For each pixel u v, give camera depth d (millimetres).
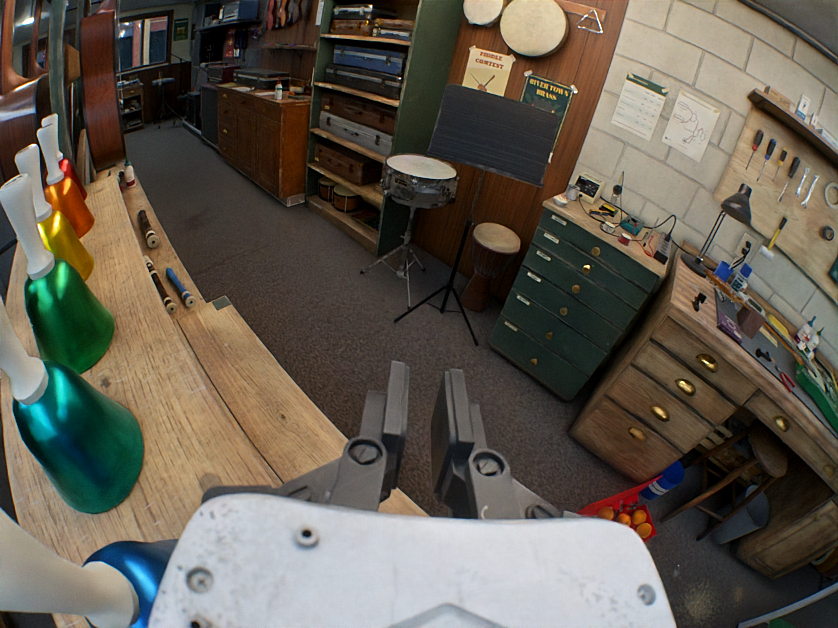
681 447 1089
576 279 1381
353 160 2211
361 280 2171
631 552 53
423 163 1767
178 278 947
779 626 452
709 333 879
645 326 1301
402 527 57
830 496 566
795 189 851
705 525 1185
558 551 54
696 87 1026
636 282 1203
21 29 1074
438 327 1987
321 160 2434
